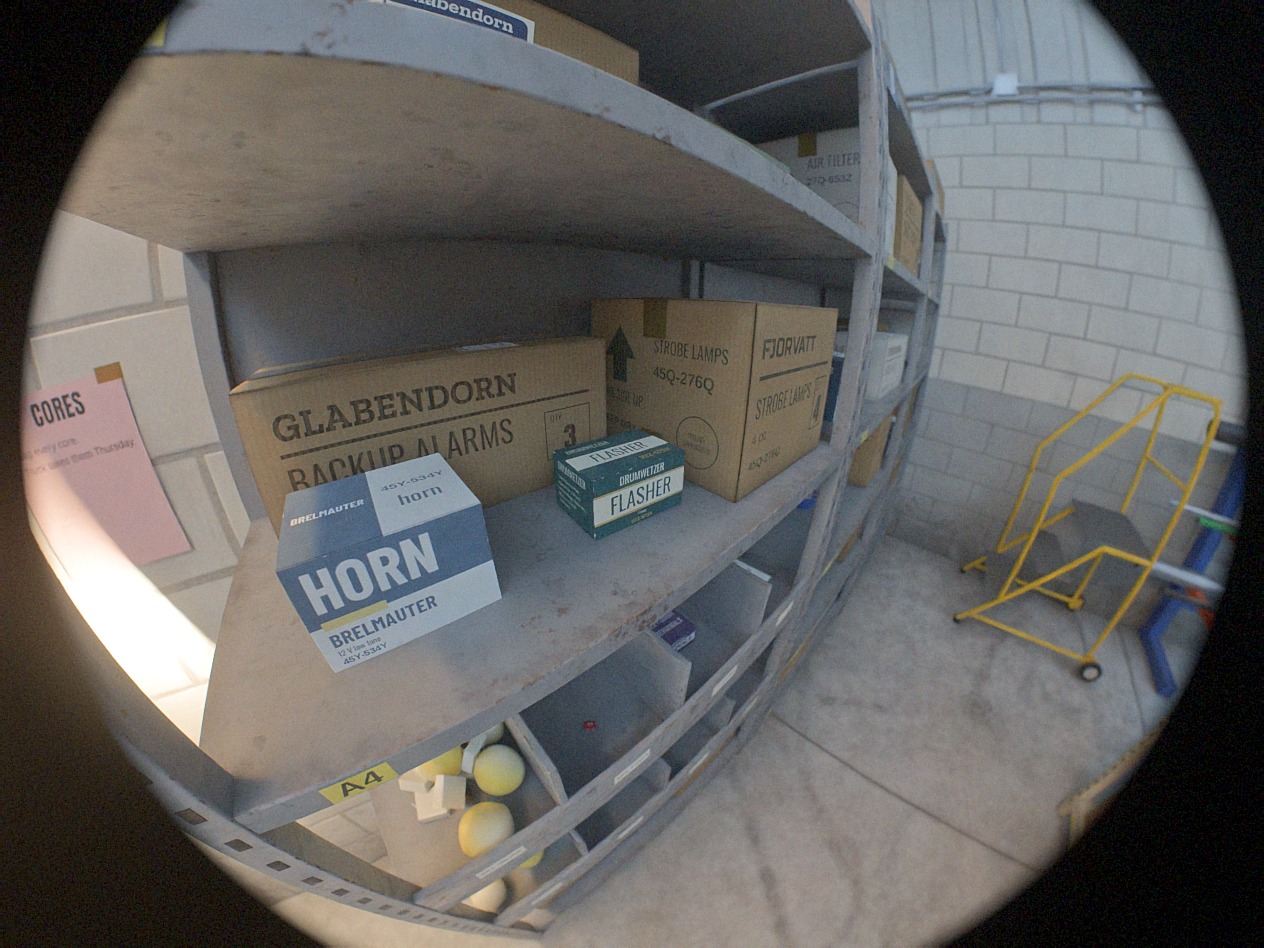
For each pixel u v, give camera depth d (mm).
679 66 567
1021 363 1537
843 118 684
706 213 372
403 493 282
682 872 687
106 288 204
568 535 412
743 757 1057
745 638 639
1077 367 1292
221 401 319
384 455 352
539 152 204
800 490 517
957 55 1266
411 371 354
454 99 129
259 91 81
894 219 830
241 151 118
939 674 1243
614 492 401
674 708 482
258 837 95
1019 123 1181
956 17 1161
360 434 330
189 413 311
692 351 484
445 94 123
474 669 236
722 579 658
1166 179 687
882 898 503
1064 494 1413
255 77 73
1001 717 948
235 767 114
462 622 279
